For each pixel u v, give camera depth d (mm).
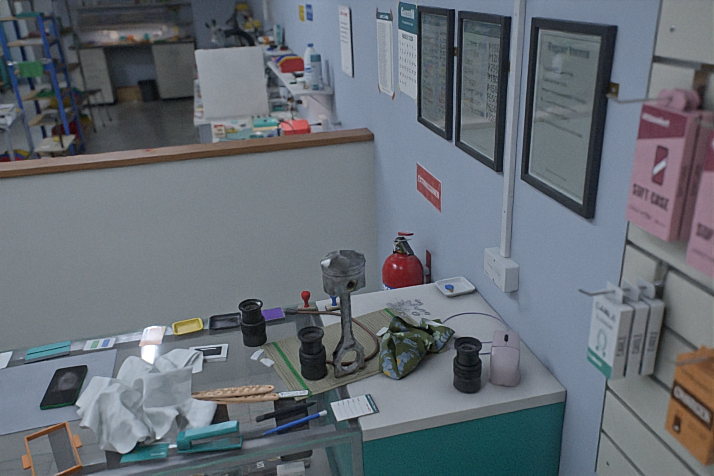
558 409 1368
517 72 1362
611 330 974
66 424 1303
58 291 2647
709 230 773
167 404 1299
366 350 1514
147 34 9823
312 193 2752
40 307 2655
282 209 2747
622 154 1064
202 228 2693
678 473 1010
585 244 1209
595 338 1019
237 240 2751
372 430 1264
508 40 1396
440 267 2070
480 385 1359
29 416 1346
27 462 1208
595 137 1104
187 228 2677
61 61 6785
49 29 6772
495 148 1500
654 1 947
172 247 2693
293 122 4105
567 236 1269
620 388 1130
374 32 2485
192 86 9791
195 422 1282
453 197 1867
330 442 1257
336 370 1402
